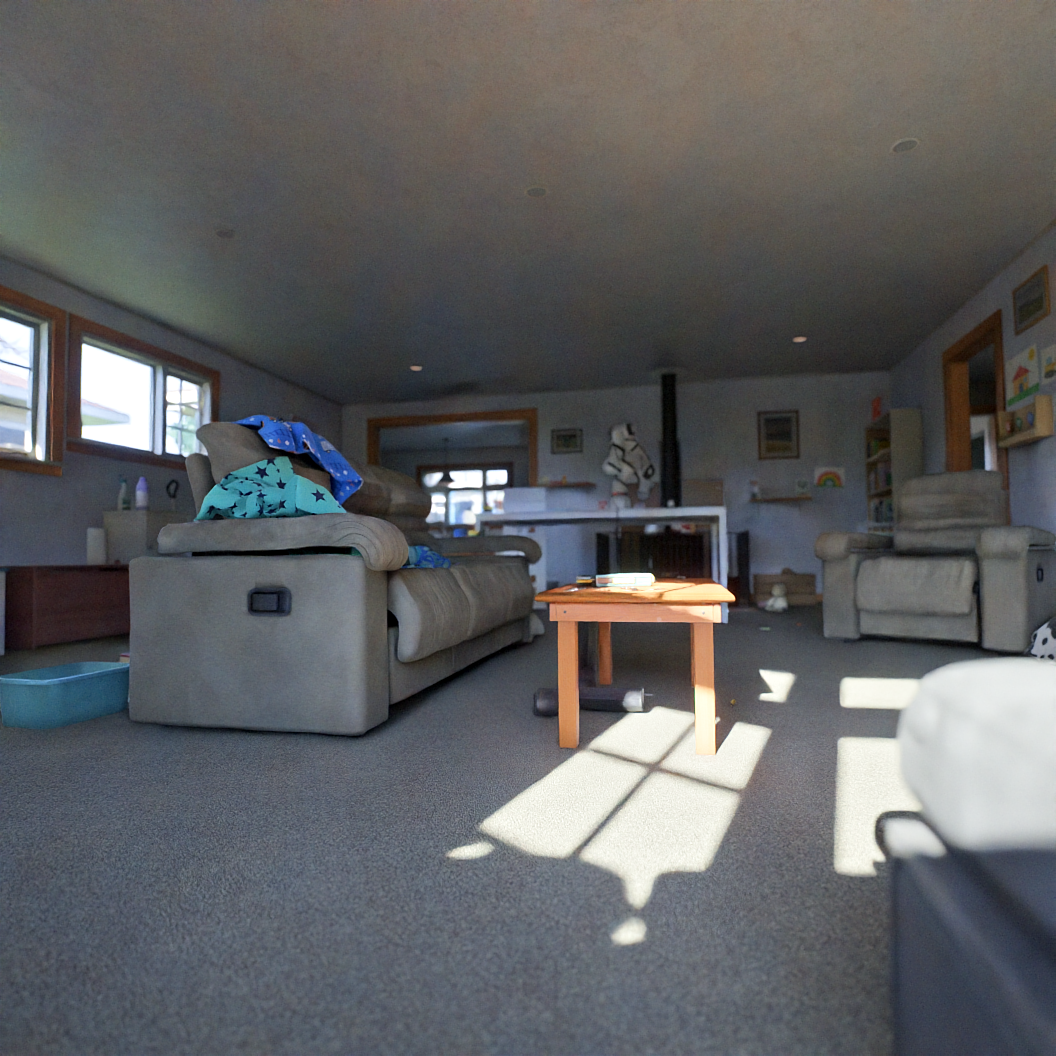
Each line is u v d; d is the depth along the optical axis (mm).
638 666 3091
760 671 2917
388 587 2037
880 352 6411
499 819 1302
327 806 1378
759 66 2620
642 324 5589
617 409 7639
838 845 1163
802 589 6663
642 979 800
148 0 2263
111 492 4942
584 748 1780
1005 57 2562
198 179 3363
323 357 6406
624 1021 727
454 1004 759
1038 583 3289
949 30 2429
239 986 792
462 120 2939
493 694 2496
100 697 2173
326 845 1189
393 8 2322
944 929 390
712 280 4699
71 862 1121
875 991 769
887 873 1056
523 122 2957
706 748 1707
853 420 7083
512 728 1997
